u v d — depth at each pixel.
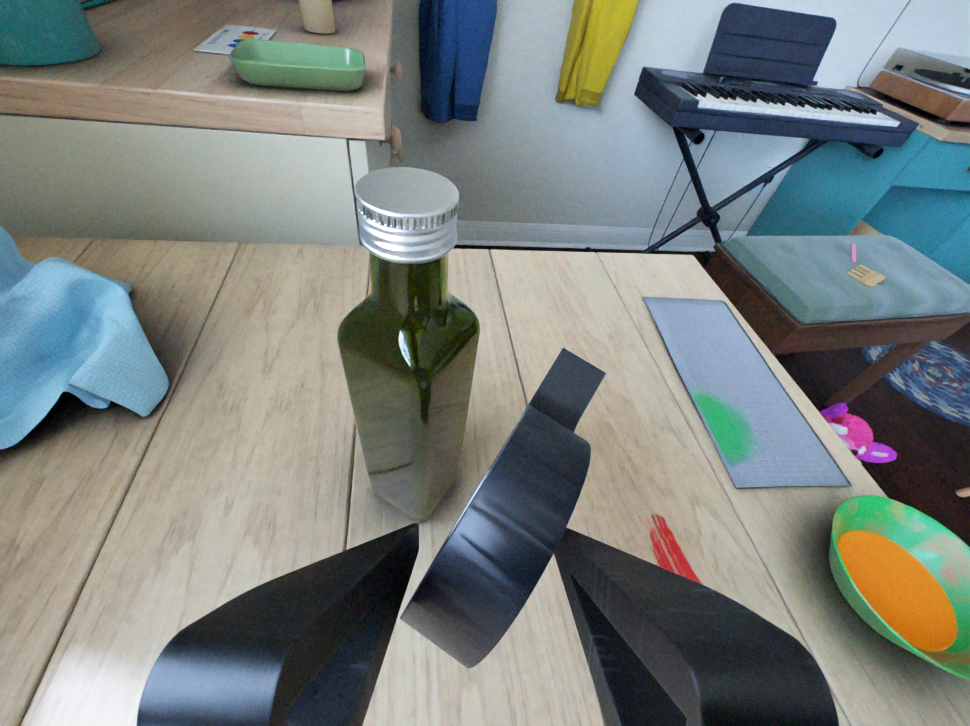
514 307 0.405
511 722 0.197
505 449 0.117
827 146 1.587
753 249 1.038
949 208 1.589
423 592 0.109
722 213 1.885
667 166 1.676
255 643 0.062
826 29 1.247
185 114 0.375
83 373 0.251
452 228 0.126
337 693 0.089
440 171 1.570
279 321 0.355
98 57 0.395
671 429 0.327
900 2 1.349
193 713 0.057
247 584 0.222
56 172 0.397
